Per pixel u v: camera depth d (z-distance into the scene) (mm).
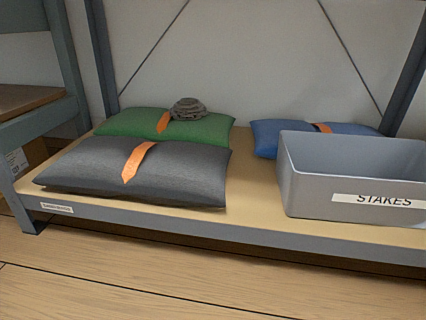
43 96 692
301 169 541
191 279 448
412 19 579
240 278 451
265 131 618
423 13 568
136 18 691
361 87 680
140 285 435
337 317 391
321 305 409
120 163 462
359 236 387
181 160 465
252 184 507
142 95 810
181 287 434
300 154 525
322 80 689
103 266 466
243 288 434
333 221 417
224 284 440
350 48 636
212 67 725
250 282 445
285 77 703
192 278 450
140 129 625
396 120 679
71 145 643
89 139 554
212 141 594
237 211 435
